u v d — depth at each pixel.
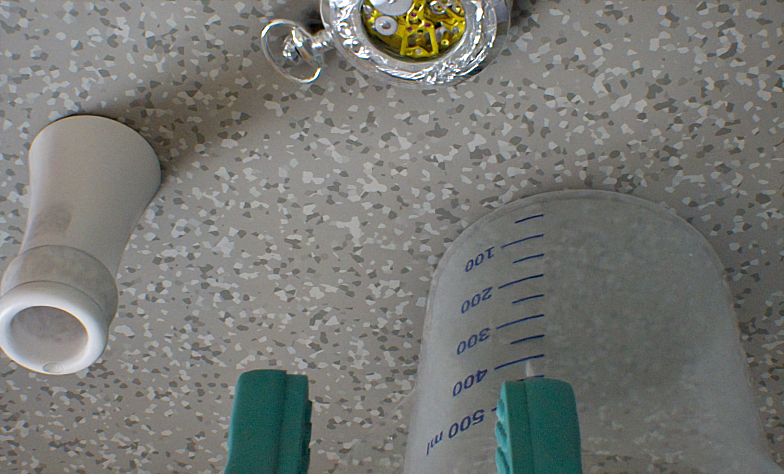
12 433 0.568
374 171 0.493
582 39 0.462
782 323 0.523
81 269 0.446
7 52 0.473
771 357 0.532
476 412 0.432
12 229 0.513
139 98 0.481
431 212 0.502
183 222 0.508
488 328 0.455
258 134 0.487
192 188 0.500
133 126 0.487
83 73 0.476
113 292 0.452
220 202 0.503
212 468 0.574
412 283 0.519
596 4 0.455
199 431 0.563
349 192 0.498
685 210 0.497
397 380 0.545
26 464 0.577
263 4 0.459
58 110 0.484
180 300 0.528
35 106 0.484
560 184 0.493
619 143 0.483
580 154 0.486
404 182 0.495
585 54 0.465
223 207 0.504
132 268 0.520
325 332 0.533
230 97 0.479
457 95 0.475
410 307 0.525
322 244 0.511
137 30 0.466
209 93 0.478
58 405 0.559
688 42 0.461
